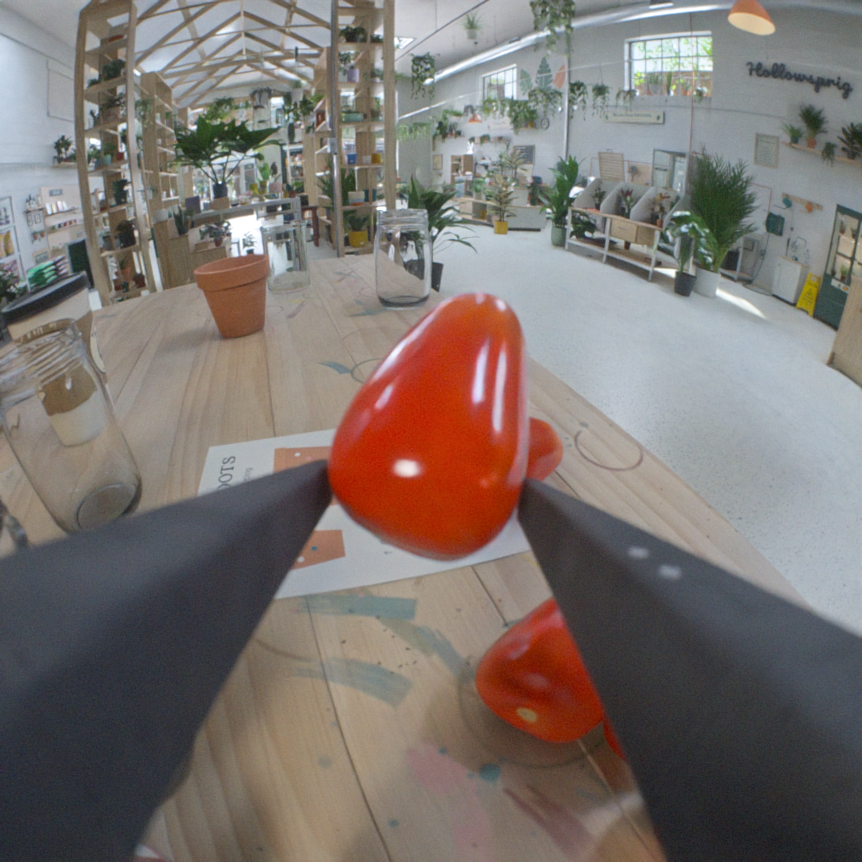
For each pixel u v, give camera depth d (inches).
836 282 131.70
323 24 109.10
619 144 261.31
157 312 24.74
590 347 93.52
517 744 5.38
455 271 152.24
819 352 108.00
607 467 11.22
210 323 21.69
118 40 55.33
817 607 32.64
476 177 409.56
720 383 80.81
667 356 91.55
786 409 72.01
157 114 130.97
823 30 64.43
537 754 5.20
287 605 7.67
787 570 38.36
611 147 270.26
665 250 258.19
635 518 9.56
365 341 18.55
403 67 438.36
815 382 85.45
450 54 376.68
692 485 53.29
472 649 6.97
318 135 196.44
